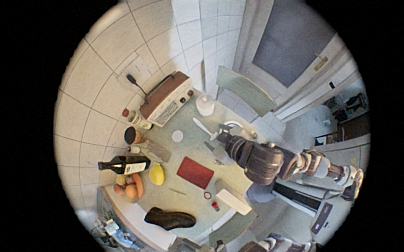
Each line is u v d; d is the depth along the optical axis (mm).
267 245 99
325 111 1318
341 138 394
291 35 258
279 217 829
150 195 342
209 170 371
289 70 589
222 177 373
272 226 773
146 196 339
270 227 785
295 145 1130
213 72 734
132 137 291
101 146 200
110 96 174
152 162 383
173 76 304
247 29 432
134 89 263
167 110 359
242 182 366
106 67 97
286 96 875
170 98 322
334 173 95
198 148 400
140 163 301
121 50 106
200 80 663
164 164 383
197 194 354
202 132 415
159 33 167
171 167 380
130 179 292
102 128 187
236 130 250
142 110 290
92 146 147
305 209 249
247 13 265
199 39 335
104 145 218
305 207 260
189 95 391
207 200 348
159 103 299
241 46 652
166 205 334
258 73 913
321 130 1185
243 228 263
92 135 141
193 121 426
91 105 105
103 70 93
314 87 425
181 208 334
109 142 245
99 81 100
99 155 193
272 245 103
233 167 382
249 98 503
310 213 183
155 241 181
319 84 353
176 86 312
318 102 478
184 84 328
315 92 453
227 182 367
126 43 102
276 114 1177
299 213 531
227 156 230
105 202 164
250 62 844
